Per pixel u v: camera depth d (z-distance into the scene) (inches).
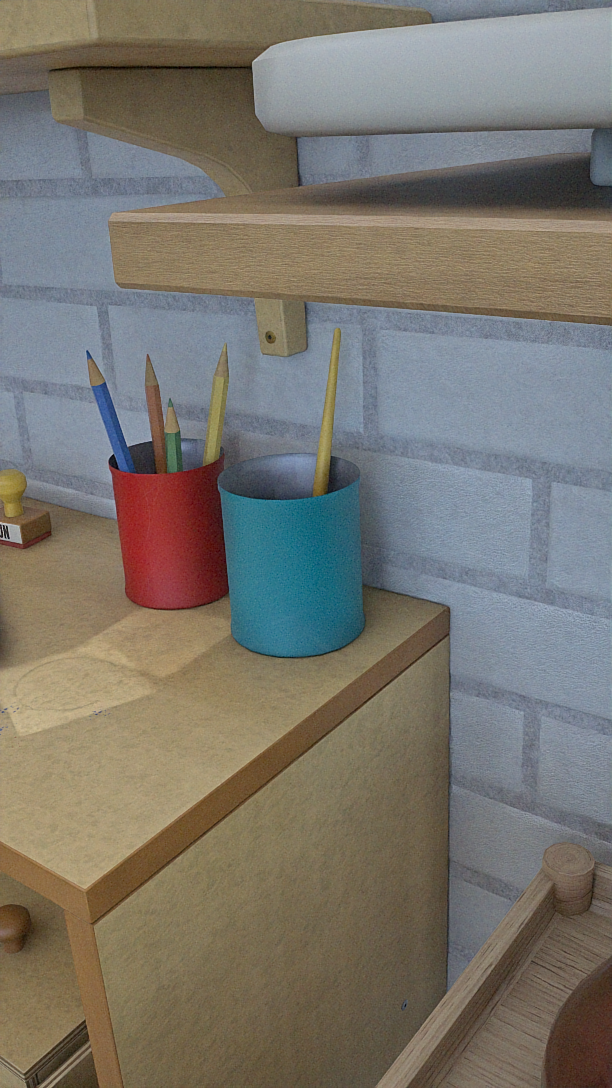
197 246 9.97
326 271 9.18
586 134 18.86
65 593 26.24
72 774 18.87
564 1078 15.71
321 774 21.14
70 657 23.06
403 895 25.61
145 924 17.34
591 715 23.39
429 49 8.28
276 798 19.92
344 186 12.60
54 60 15.62
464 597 24.27
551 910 22.89
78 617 24.92
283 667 22.19
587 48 7.55
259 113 10.03
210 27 15.01
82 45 13.67
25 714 20.89
